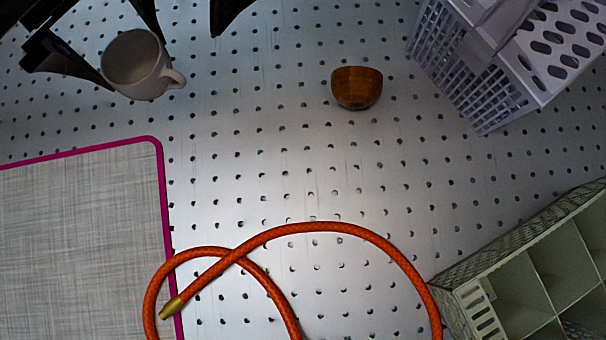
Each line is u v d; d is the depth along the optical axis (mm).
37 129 408
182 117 403
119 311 360
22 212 384
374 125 394
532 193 373
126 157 393
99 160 393
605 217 288
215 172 389
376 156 387
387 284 361
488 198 374
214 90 408
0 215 385
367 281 362
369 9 423
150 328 346
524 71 262
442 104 396
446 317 327
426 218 372
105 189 386
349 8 424
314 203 379
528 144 384
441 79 384
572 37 252
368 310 367
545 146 383
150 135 400
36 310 361
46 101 415
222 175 388
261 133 396
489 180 378
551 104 392
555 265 312
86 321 358
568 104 392
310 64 410
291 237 373
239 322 358
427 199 376
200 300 363
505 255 277
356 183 382
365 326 353
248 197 383
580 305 294
